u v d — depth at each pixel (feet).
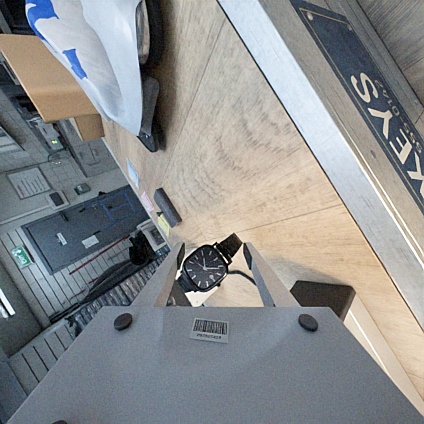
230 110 0.572
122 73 0.621
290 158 0.493
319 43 0.756
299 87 0.399
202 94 0.631
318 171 0.453
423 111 1.603
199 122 0.714
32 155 9.278
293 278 0.723
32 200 9.430
